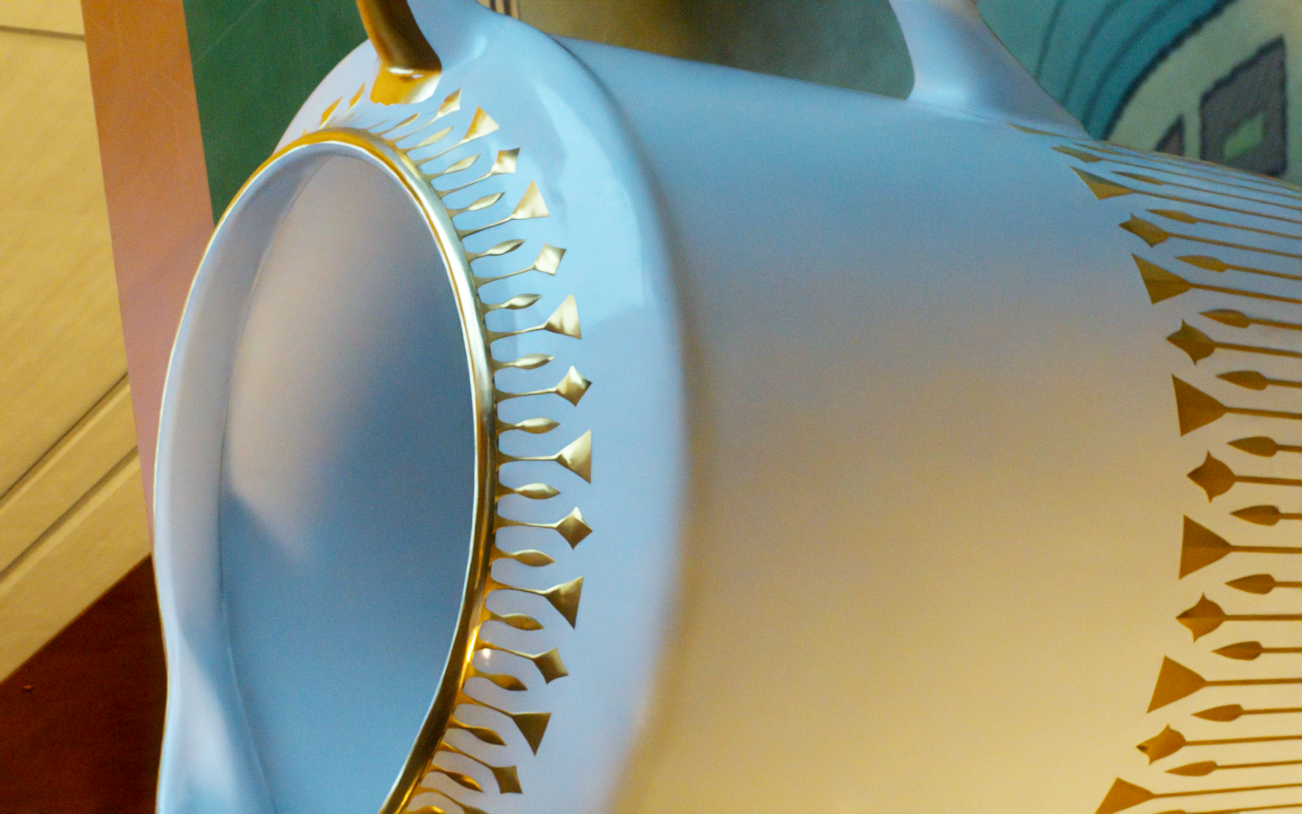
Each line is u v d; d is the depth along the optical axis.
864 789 0.252
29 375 1.332
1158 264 0.270
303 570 0.297
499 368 0.239
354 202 0.289
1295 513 0.270
